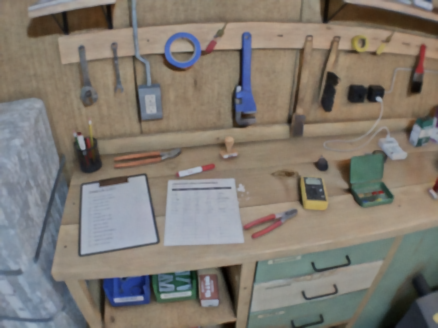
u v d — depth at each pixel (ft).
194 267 2.940
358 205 3.429
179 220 3.264
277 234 3.129
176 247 3.003
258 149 4.232
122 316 3.805
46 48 3.272
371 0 2.825
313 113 4.344
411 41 3.799
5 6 2.834
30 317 3.105
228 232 3.147
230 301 4.012
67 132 3.929
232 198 3.517
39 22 3.077
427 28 3.762
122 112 3.910
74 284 3.008
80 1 2.475
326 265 3.430
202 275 4.121
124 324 3.720
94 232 3.101
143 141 4.115
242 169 3.910
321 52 3.841
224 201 3.480
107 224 3.187
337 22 3.629
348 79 4.112
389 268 3.837
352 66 4.007
